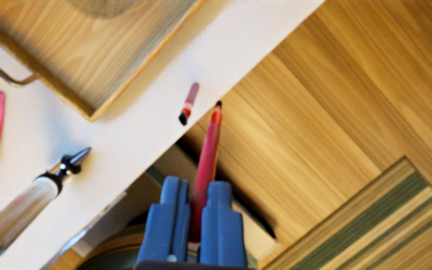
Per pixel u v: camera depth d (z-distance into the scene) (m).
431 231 1.497
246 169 1.416
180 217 0.151
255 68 1.305
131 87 0.454
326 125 1.368
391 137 1.384
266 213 1.472
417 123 1.369
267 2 0.426
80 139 0.472
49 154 0.478
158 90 0.455
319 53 1.292
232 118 1.357
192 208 0.173
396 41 1.283
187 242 0.141
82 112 0.431
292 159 1.406
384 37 1.278
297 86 1.325
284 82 1.321
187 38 0.437
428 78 1.321
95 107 0.455
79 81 0.446
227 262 0.131
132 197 1.213
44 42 0.432
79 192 0.494
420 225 1.488
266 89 1.327
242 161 1.407
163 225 0.144
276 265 1.537
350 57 1.297
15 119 0.464
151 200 1.216
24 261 0.524
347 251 1.520
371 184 1.433
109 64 0.440
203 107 0.462
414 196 1.450
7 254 0.520
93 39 0.432
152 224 0.144
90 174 0.486
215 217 0.154
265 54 0.444
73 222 0.507
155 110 0.462
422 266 1.544
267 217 1.477
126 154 0.479
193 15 0.430
